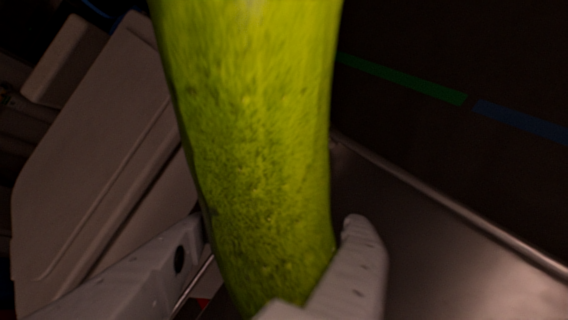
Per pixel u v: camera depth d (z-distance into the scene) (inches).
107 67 22.63
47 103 29.00
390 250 10.07
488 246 8.69
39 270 17.18
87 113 21.61
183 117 2.86
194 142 2.94
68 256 16.52
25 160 120.55
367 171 11.49
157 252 3.39
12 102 104.59
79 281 16.12
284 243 3.30
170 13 2.42
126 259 3.29
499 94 41.60
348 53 58.88
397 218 10.31
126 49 21.79
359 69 56.05
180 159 16.42
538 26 41.93
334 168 12.32
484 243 8.76
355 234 3.66
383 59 53.95
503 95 41.28
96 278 3.01
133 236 16.96
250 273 3.39
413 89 48.77
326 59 2.88
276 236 3.25
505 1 45.63
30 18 193.91
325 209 3.71
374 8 59.23
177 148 16.31
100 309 2.58
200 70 2.52
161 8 2.44
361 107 52.98
